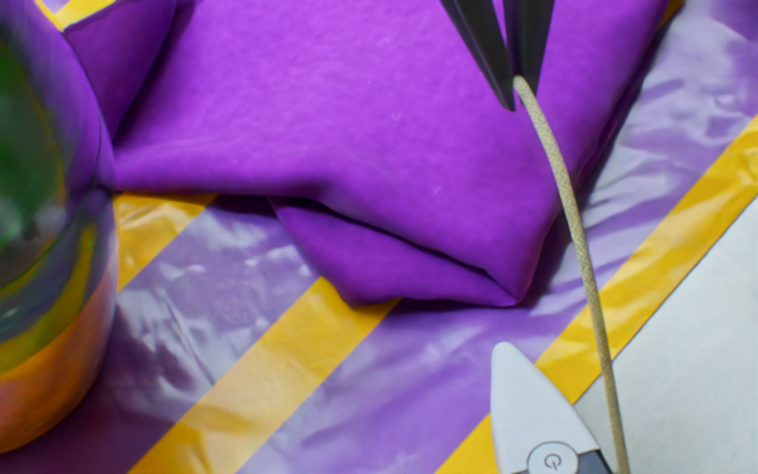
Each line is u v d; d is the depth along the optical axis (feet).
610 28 2.413
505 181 2.293
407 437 2.218
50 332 2.022
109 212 2.042
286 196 2.332
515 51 1.955
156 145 2.421
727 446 2.190
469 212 2.267
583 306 2.291
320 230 2.324
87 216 1.981
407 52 2.404
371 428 2.227
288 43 2.486
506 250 2.250
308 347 2.286
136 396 2.266
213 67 2.466
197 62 2.476
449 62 2.375
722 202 2.353
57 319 2.017
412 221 2.267
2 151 1.839
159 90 2.476
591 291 1.869
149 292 2.338
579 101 2.352
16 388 2.066
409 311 2.302
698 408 2.217
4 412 2.104
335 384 2.259
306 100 2.397
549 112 2.339
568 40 2.395
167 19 2.480
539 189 2.284
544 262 2.325
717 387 2.229
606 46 2.399
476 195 2.282
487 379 2.250
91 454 2.231
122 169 2.399
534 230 2.261
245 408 2.250
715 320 2.274
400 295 2.273
